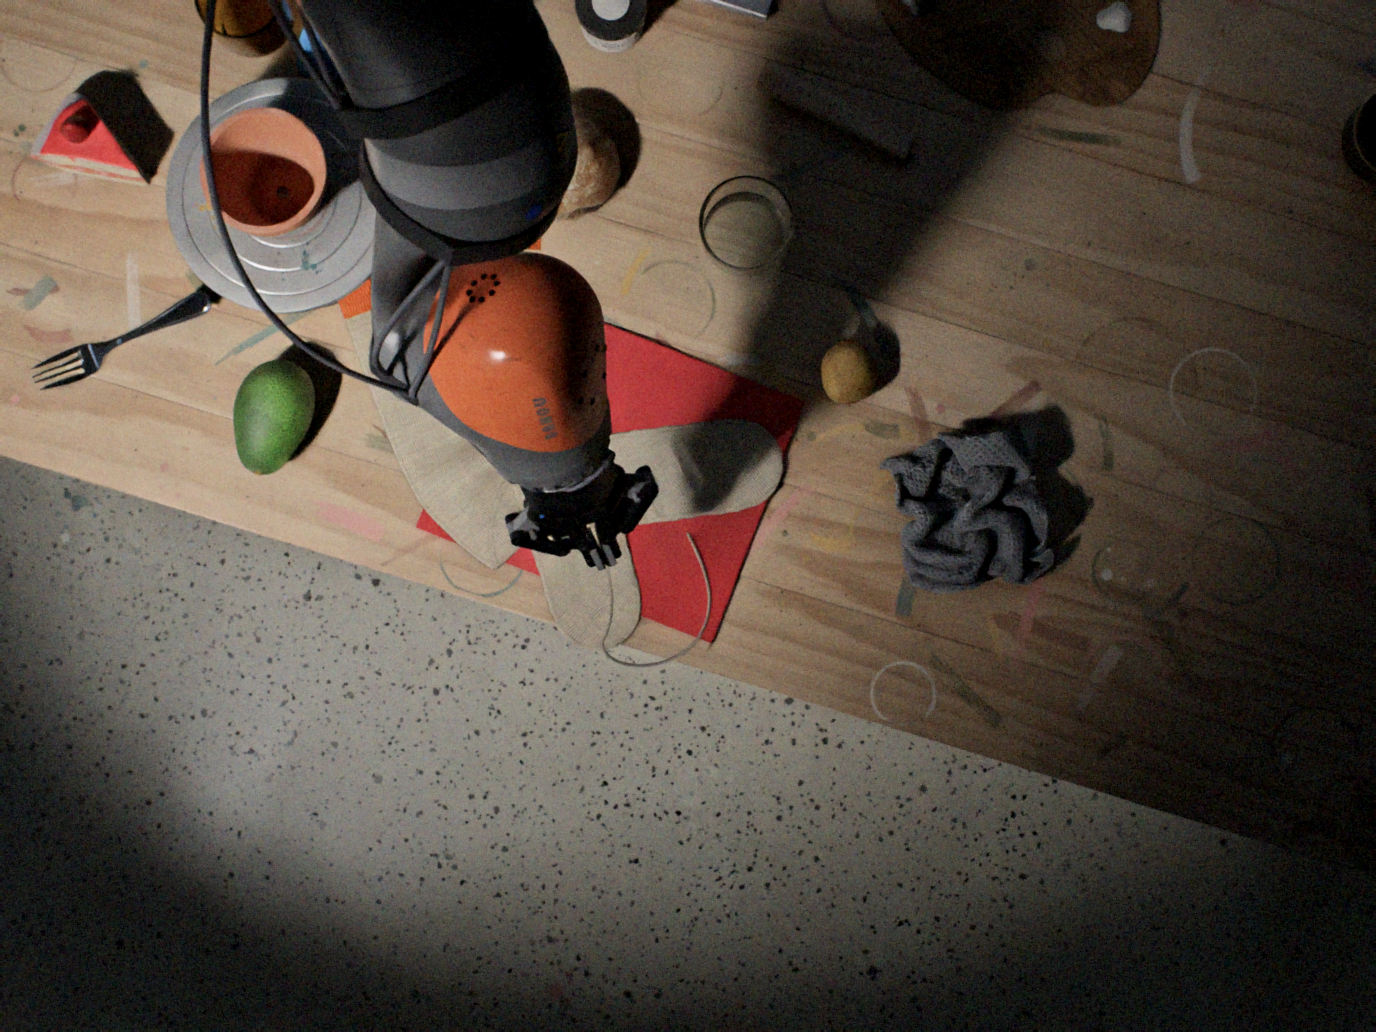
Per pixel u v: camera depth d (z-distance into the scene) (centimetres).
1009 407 189.0
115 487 188.2
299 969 261.2
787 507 188.4
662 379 188.6
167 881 261.7
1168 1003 261.5
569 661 263.4
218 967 261.2
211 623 263.4
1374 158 184.9
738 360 189.1
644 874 262.0
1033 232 189.9
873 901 262.0
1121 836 262.6
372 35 127.2
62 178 189.7
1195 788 187.3
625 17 183.9
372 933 261.5
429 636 263.5
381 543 188.1
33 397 188.6
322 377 188.9
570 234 189.7
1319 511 188.7
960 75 190.2
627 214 189.8
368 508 188.3
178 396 188.7
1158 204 190.1
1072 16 190.6
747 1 189.1
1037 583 188.2
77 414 188.6
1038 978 261.6
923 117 190.4
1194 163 190.3
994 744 187.4
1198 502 188.7
